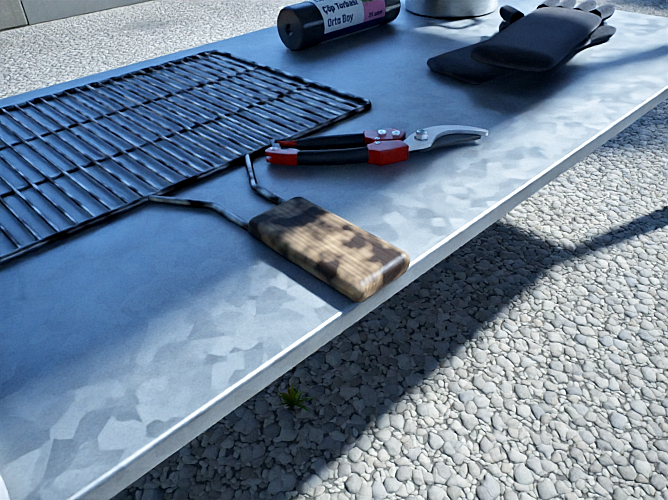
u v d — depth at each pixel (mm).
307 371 698
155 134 556
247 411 651
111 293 364
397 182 471
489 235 924
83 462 264
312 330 331
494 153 509
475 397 657
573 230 928
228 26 2062
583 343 721
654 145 1170
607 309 772
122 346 325
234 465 595
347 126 567
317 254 365
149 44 1903
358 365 703
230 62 734
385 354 717
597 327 744
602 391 658
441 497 559
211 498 566
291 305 349
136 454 268
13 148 537
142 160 520
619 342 721
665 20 848
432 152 514
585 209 979
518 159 498
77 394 297
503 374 684
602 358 700
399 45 787
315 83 659
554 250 885
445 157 505
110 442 272
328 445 611
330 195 457
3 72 1706
